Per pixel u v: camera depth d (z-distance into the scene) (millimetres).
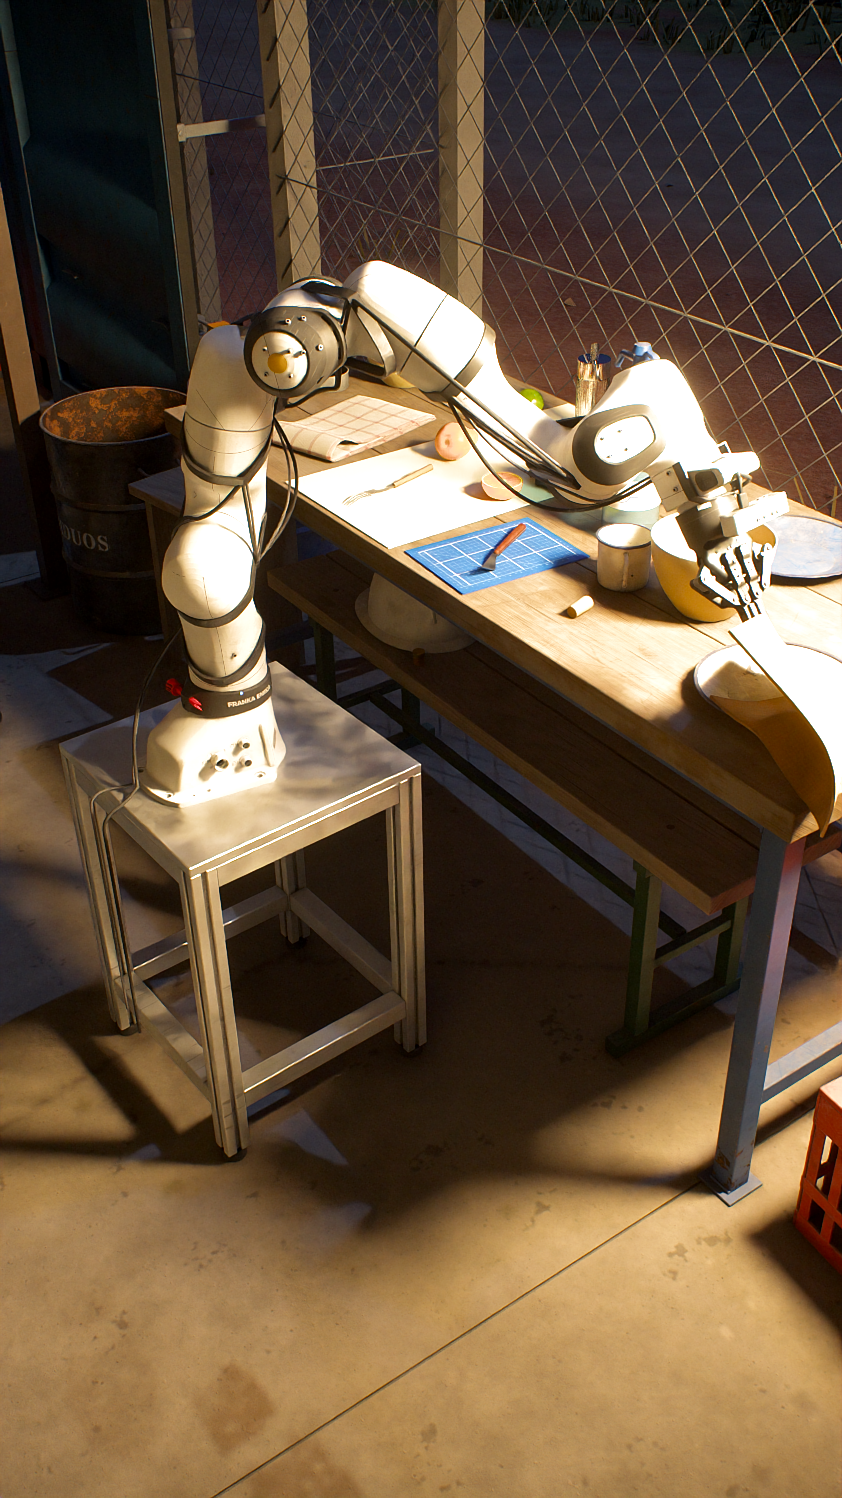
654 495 2243
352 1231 2087
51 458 3420
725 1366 1900
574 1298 1989
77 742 2117
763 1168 2172
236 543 1835
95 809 2165
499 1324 1956
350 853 2839
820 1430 1824
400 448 2647
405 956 2235
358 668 3449
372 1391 1877
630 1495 1758
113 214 4044
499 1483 1772
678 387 1693
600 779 2279
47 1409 1863
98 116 3990
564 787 2262
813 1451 1802
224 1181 2166
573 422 1795
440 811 2954
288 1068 2176
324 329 1627
